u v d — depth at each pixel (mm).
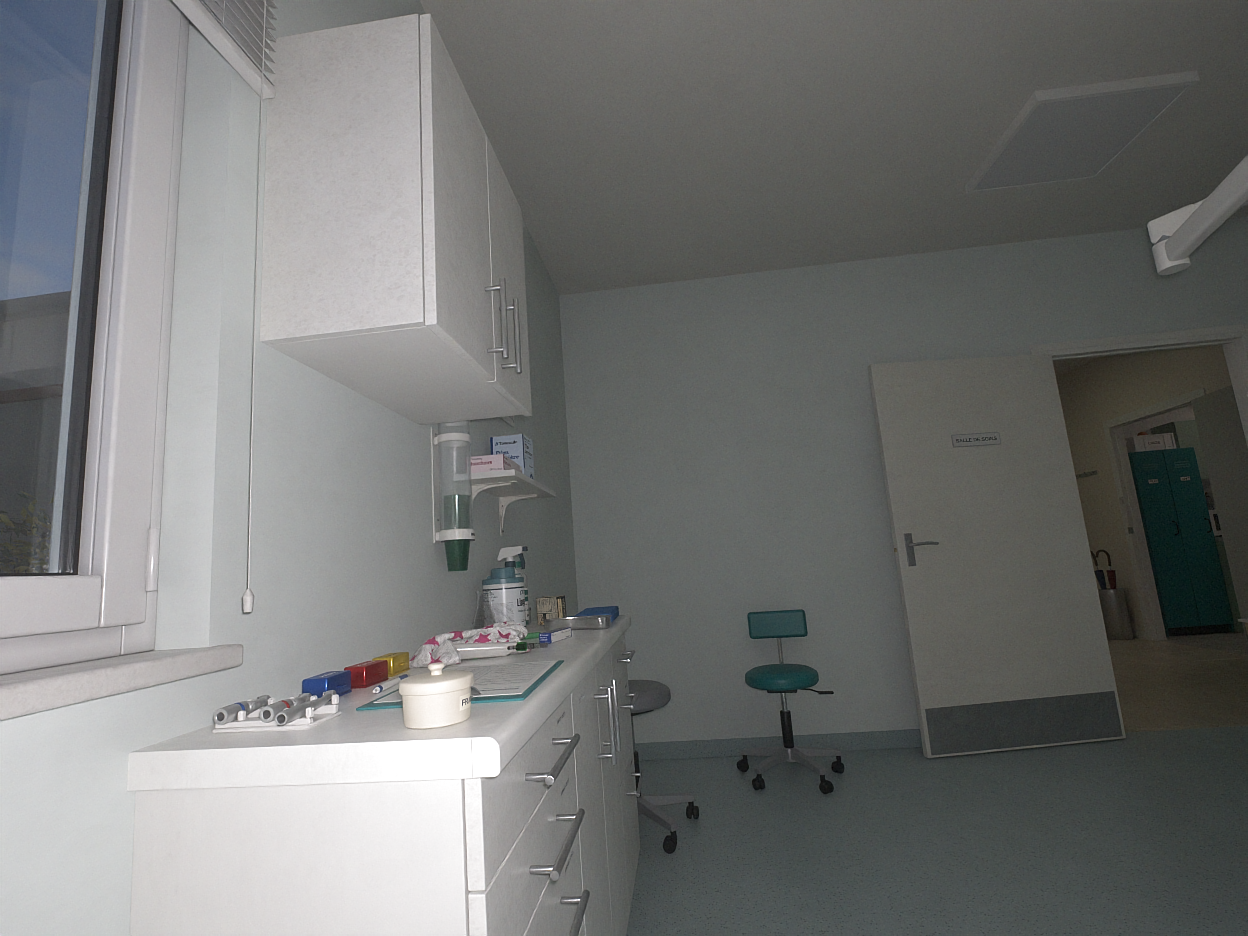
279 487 949
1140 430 6387
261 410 923
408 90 975
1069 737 2948
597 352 3634
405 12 1640
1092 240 3424
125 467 741
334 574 1077
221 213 881
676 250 3288
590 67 2043
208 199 888
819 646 3242
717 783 2821
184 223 886
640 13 1855
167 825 649
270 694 886
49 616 636
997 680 2983
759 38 1976
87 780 608
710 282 3627
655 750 3237
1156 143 2658
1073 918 1612
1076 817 2191
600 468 3522
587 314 3679
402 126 966
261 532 899
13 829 537
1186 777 2455
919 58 2103
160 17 855
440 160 985
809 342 3506
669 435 3509
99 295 763
